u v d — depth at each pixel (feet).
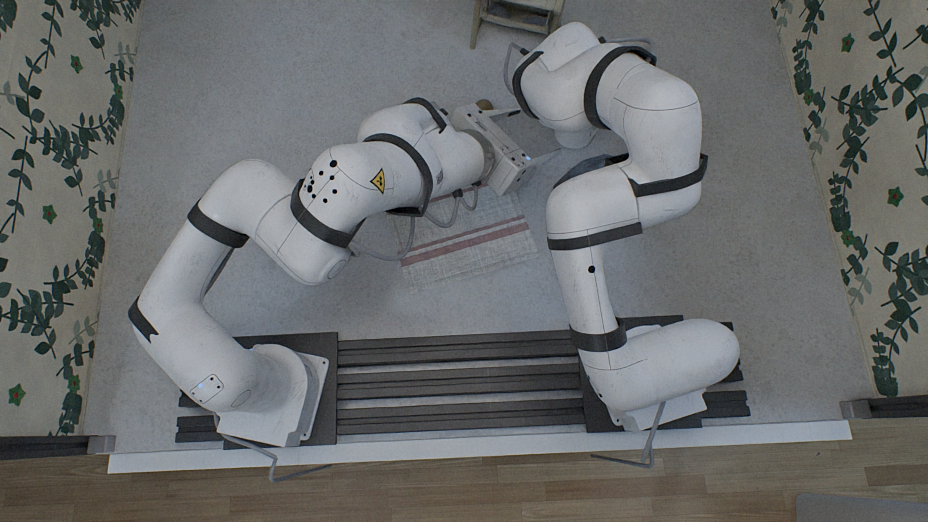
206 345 2.093
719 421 2.970
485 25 3.767
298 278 1.953
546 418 2.872
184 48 3.780
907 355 2.750
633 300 3.177
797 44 3.479
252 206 1.948
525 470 5.146
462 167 2.433
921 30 2.576
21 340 2.653
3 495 5.208
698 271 3.217
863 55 2.938
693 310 3.151
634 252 3.262
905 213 2.719
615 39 2.437
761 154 3.426
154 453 3.011
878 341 2.935
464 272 3.251
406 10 3.822
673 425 2.826
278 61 3.727
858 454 5.107
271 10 3.854
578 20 3.758
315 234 1.847
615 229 1.936
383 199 1.916
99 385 3.118
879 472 5.057
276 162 3.503
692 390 2.063
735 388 3.018
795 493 5.025
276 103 3.631
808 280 3.184
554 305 3.182
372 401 3.051
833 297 3.151
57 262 2.921
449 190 2.482
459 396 3.046
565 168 3.435
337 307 3.214
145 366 3.143
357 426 2.887
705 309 3.151
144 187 3.477
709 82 3.587
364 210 1.858
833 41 3.158
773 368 3.044
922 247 2.631
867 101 2.927
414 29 3.774
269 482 5.177
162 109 3.641
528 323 3.155
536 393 3.039
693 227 3.298
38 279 2.782
